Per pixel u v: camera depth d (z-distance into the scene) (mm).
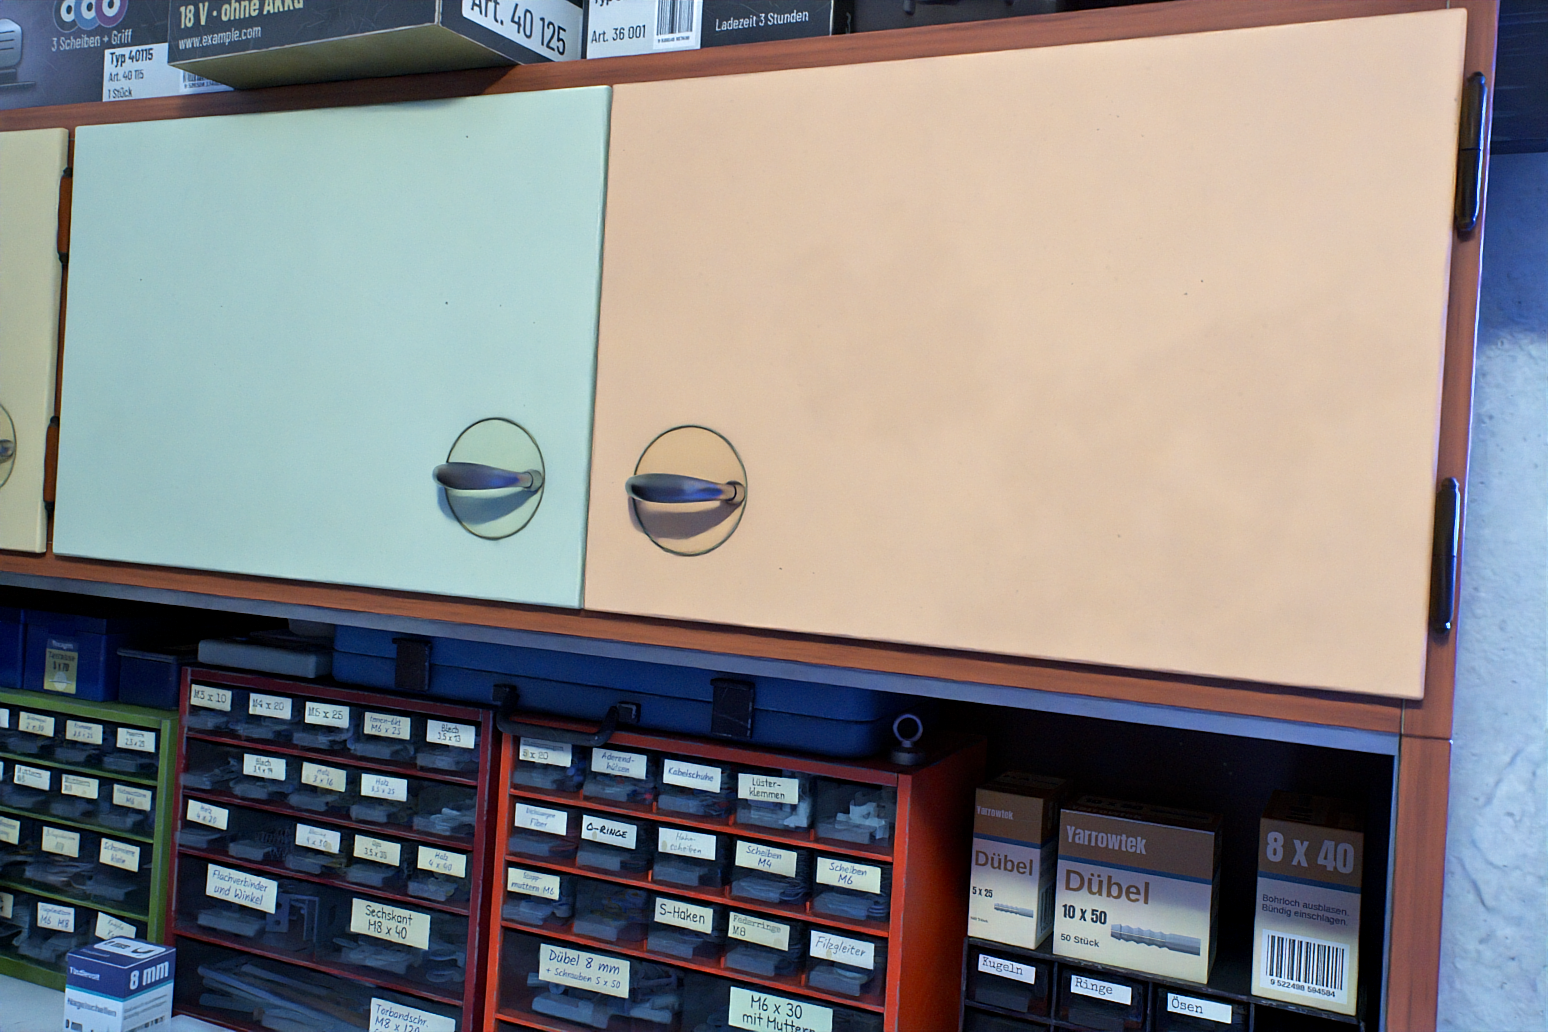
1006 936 761
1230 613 555
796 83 644
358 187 756
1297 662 544
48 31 914
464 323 723
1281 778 849
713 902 825
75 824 984
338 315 760
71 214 853
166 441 814
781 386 643
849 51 641
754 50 662
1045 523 588
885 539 619
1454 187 525
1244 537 553
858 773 727
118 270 834
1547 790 799
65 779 990
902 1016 722
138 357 825
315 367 767
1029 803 757
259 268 786
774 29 688
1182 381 565
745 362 652
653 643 679
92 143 846
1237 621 554
